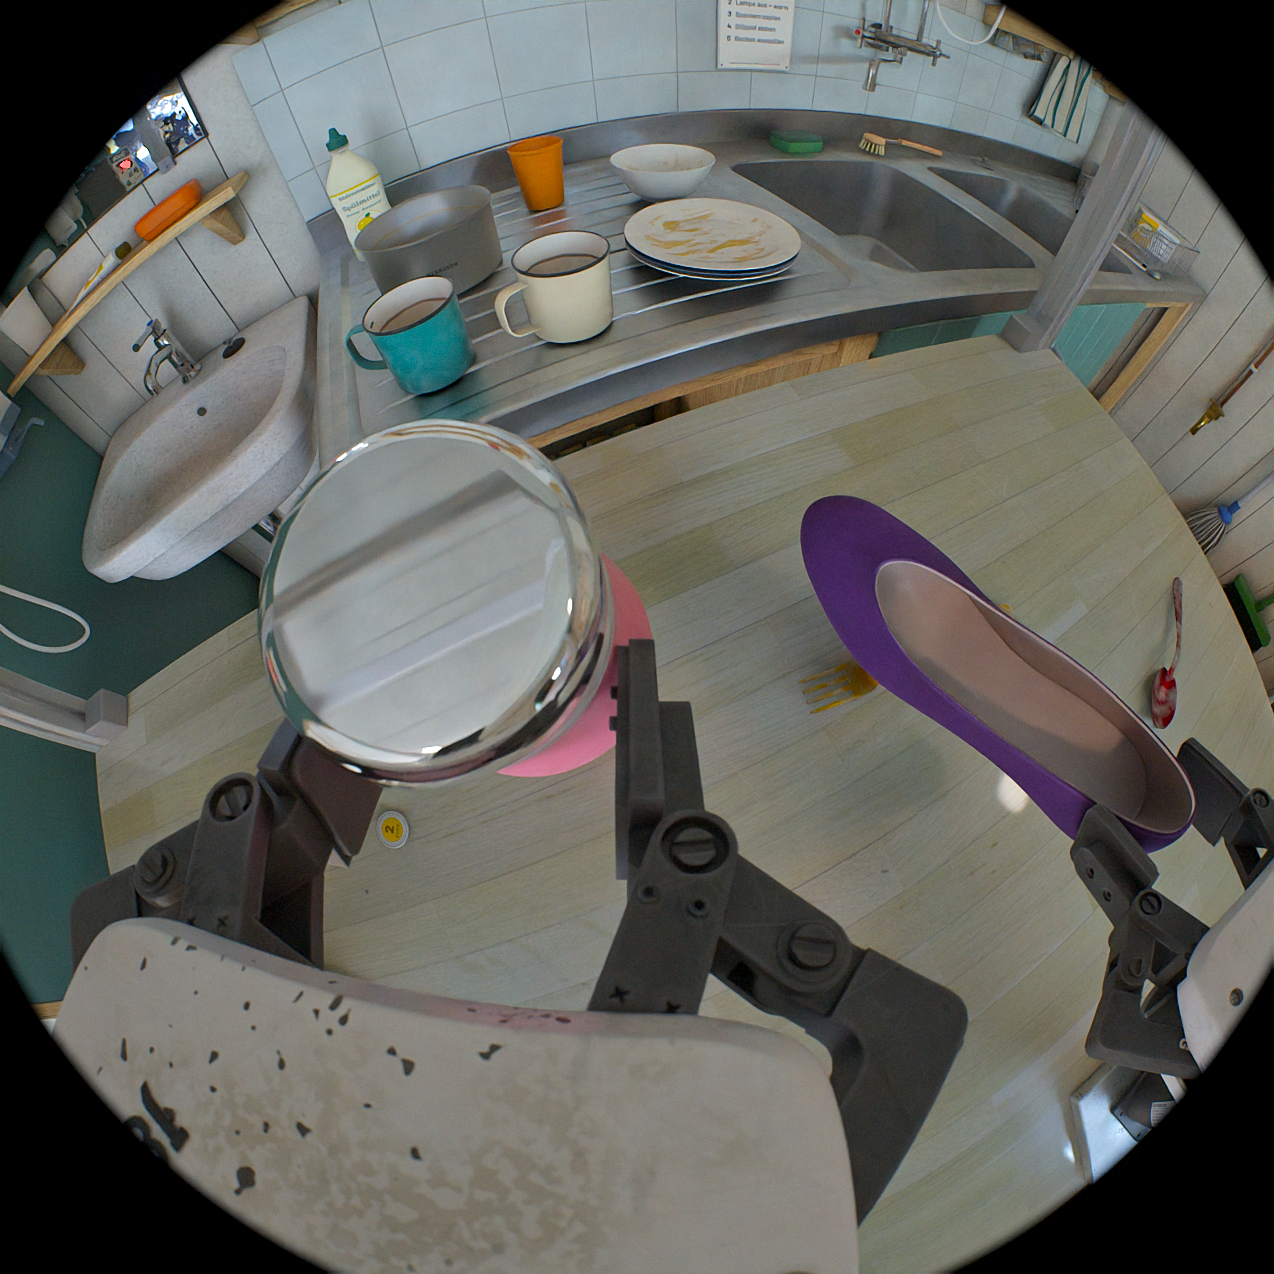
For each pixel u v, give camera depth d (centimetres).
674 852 6.5
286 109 32.2
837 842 28.1
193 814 29.6
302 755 7.0
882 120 63.2
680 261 42.5
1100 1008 7.8
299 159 40.5
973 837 27.4
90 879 33.5
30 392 35.8
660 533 36.2
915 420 39.6
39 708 23.3
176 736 32.1
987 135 66.6
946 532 35.4
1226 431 76.9
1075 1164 14.0
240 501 53.2
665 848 6.6
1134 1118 12.9
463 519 6.0
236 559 102.6
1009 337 43.9
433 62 36.4
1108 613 32.2
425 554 5.9
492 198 58.2
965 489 36.8
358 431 39.9
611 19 37.9
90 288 30.6
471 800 30.1
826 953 5.3
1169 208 55.0
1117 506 36.0
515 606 5.8
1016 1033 21.4
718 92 54.7
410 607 5.8
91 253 29.2
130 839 28.5
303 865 7.1
